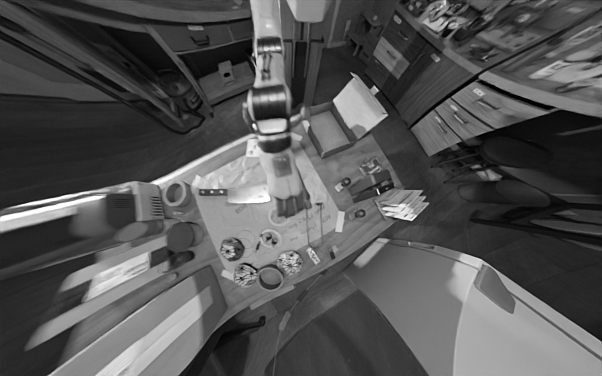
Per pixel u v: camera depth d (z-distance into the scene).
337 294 1.180
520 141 1.239
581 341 0.524
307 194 0.355
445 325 0.499
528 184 1.482
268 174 0.304
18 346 1.058
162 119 1.585
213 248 0.495
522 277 1.363
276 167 0.298
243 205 0.557
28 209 0.392
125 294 0.398
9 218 0.371
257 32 0.391
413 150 1.712
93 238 0.375
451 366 0.463
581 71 1.002
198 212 0.530
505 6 1.185
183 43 0.969
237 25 1.007
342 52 2.205
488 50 1.085
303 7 0.486
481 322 0.499
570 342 0.519
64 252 0.375
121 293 0.399
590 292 1.389
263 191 0.575
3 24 0.879
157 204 0.494
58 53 0.942
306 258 0.517
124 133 1.492
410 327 0.538
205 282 0.404
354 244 0.542
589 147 1.319
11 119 1.459
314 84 1.109
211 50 1.509
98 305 0.395
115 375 0.335
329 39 2.057
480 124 1.130
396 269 0.763
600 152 1.313
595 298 1.380
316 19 0.520
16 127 1.440
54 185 1.304
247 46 1.659
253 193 0.568
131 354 0.339
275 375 1.011
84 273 0.412
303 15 0.505
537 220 1.472
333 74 1.983
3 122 1.447
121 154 1.417
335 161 0.637
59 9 0.855
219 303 0.414
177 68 1.507
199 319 0.351
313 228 0.552
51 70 1.401
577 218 1.439
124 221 0.396
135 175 1.358
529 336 0.508
